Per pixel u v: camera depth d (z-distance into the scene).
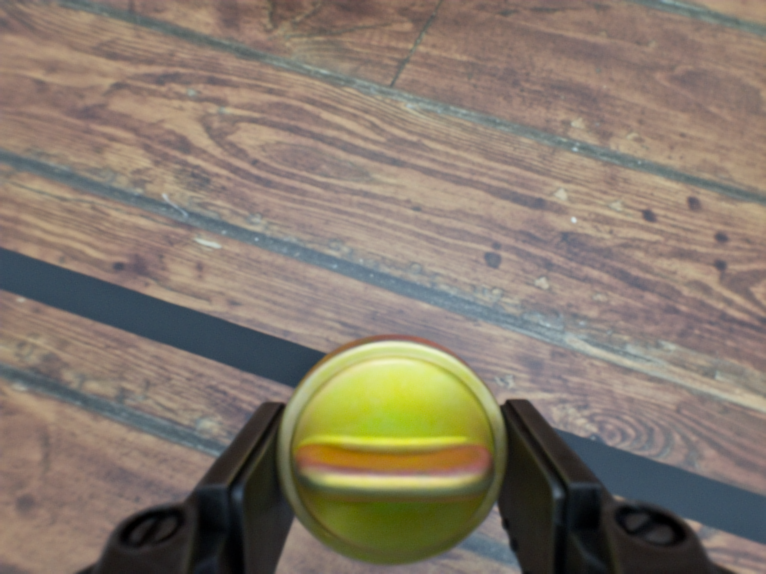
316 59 0.212
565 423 0.178
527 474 0.084
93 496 0.176
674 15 0.213
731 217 0.193
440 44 0.212
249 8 0.218
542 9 0.215
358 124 0.205
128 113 0.208
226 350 0.186
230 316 0.189
